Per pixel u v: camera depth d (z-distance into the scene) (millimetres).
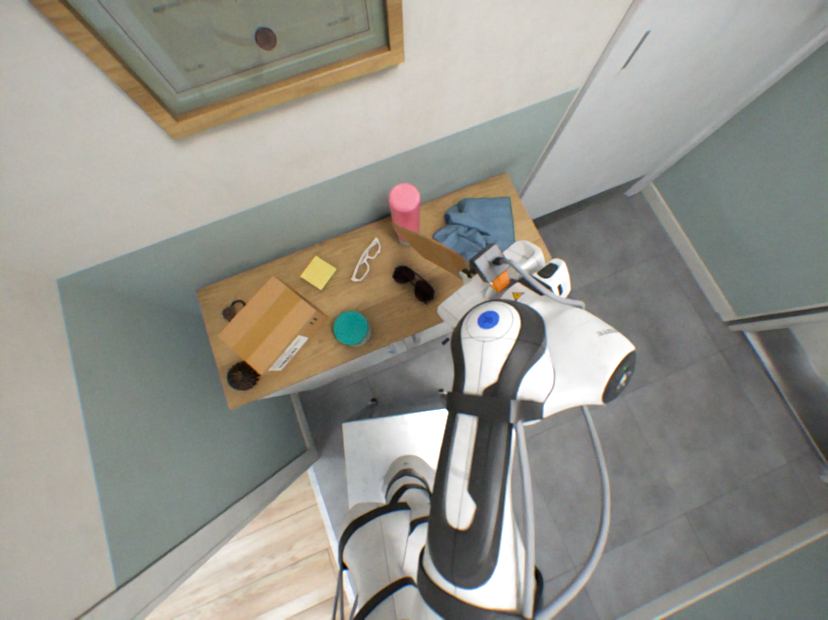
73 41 309
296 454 1310
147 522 614
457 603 219
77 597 472
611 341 325
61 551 475
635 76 762
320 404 1543
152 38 342
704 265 1596
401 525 546
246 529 1436
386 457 911
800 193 1156
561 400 337
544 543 1420
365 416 1162
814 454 1488
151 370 766
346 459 910
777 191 1215
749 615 1182
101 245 594
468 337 305
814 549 1313
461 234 842
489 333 292
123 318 747
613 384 316
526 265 468
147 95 377
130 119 412
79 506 519
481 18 472
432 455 911
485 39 508
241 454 968
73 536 496
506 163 908
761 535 1423
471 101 624
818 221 1140
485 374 279
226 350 825
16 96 345
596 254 1692
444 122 649
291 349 757
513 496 1459
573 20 540
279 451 1190
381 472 903
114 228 568
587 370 325
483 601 216
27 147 395
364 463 908
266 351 714
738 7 676
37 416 512
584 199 1536
